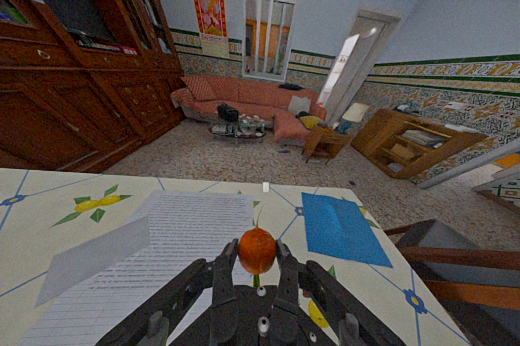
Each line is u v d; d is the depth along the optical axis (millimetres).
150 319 52
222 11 1822
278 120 1951
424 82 1625
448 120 1399
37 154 833
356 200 358
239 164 1539
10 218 222
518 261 299
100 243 208
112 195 280
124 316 154
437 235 588
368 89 2441
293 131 1753
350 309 58
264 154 1797
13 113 740
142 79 1499
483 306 410
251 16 3356
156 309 56
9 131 732
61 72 901
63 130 938
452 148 1264
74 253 194
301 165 1686
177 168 1350
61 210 242
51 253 191
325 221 291
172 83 2076
